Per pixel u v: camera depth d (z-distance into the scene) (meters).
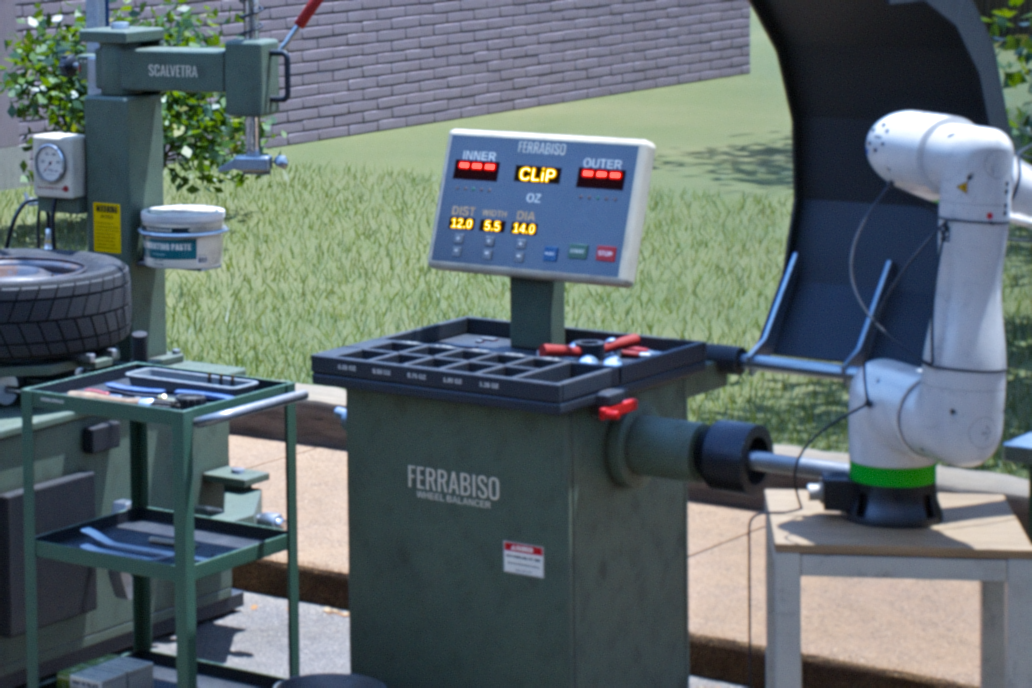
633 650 5.833
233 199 14.429
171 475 6.978
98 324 6.695
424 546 5.828
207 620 7.168
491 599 5.742
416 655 5.868
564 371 5.738
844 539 4.656
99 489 6.773
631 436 5.706
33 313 6.597
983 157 4.516
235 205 14.092
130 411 5.832
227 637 7.016
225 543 6.097
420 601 5.848
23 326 6.594
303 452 8.599
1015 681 4.613
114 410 5.858
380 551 5.897
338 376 5.846
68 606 6.665
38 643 6.638
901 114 4.716
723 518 7.717
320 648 6.909
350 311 10.943
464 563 5.773
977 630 6.648
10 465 6.529
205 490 7.084
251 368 9.729
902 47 5.961
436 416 5.779
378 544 5.898
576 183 6.001
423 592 5.841
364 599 5.934
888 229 6.093
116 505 6.621
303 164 15.847
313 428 8.704
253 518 6.801
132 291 7.139
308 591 7.315
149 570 5.842
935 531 4.703
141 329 7.173
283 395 5.887
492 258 6.084
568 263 5.973
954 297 4.550
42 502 6.575
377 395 5.863
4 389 6.707
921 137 4.612
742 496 7.829
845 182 6.156
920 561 4.613
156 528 6.238
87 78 7.257
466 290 11.267
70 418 6.664
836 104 6.127
